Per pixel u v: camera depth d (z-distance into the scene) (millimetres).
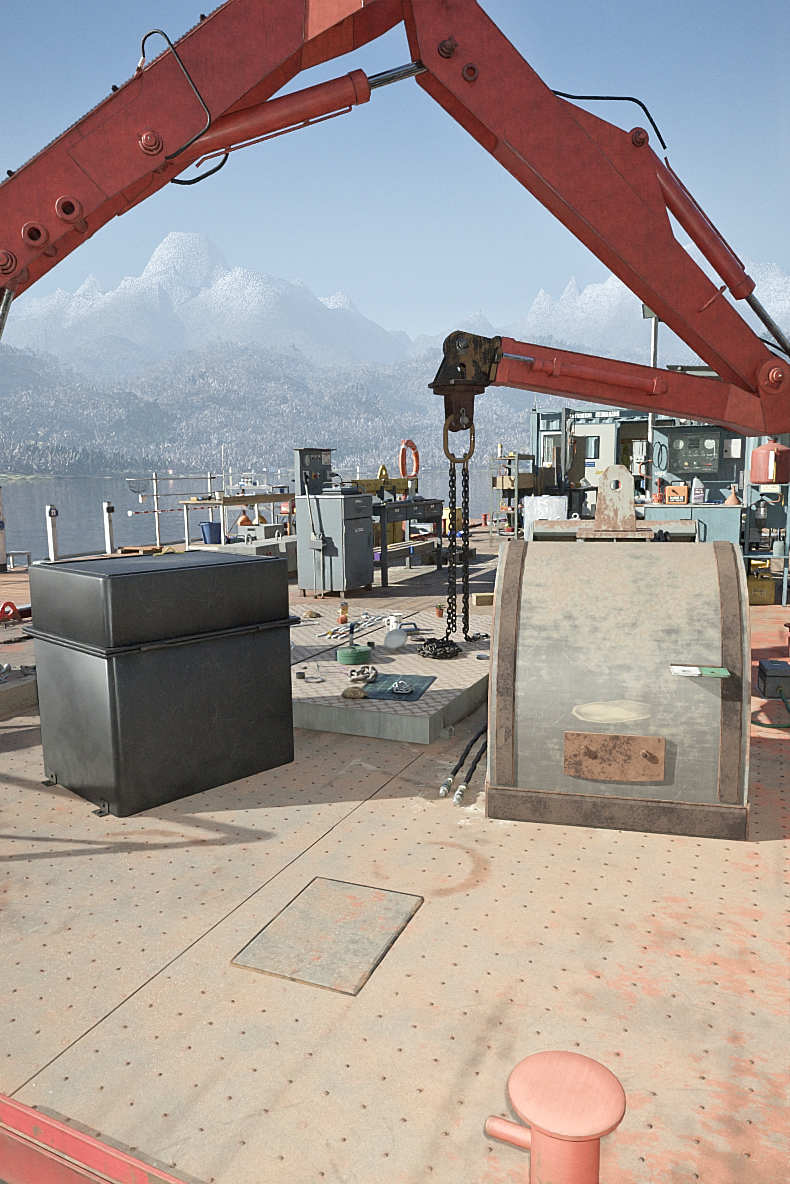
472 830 2597
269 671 3101
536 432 17805
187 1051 1620
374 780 3032
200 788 2928
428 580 8586
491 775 2656
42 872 2362
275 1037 1656
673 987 1798
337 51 4315
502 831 2587
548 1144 1091
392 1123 1433
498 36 4163
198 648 2867
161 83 3923
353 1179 1321
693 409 4635
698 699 2483
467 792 2905
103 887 2271
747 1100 1474
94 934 2039
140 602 2692
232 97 3979
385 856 2430
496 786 2658
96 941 2008
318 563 7456
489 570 9373
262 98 4249
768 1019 1689
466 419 4371
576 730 2572
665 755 2513
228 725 2989
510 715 2612
